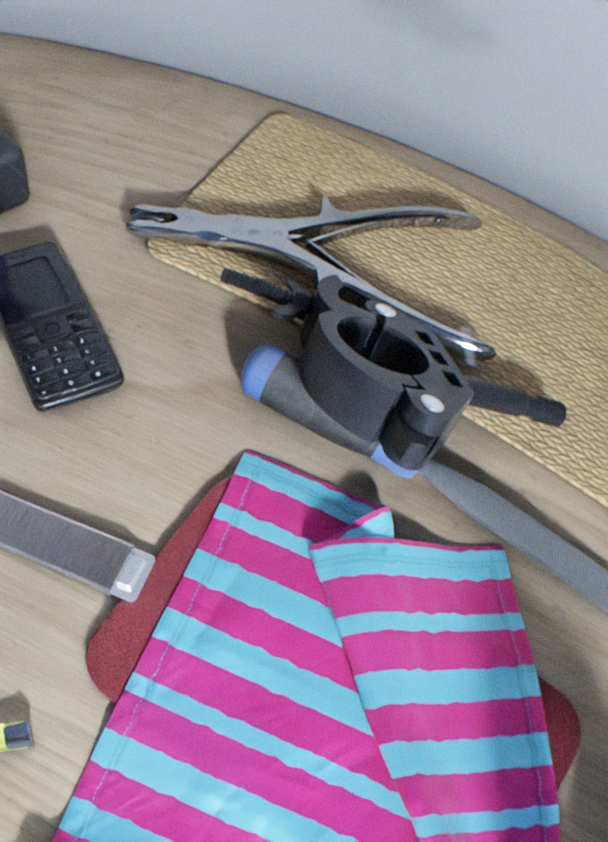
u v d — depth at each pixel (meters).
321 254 0.419
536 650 0.349
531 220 0.439
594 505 0.371
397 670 0.335
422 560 0.359
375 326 0.373
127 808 0.341
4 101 0.503
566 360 0.397
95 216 0.454
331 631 0.355
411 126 0.453
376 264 0.425
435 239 0.431
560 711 0.335
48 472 0.396
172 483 0.390
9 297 0.420
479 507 0.362
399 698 0.332
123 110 0.490
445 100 0.417
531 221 0.439
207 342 0.416
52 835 0.341
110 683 0.356
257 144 0.466
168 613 0.364
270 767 0.338
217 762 0.341
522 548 0.357
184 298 0.427
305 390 0.371
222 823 0.335
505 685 0.341
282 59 0.457
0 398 0.413
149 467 0.393
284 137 0.468
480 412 0.389
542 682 0.341
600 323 0.405
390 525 0.360
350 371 0.328
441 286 0.418
